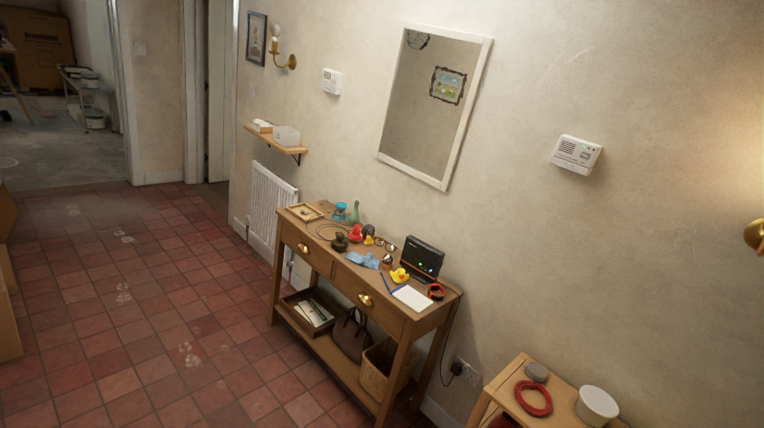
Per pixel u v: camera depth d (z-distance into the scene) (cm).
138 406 179.6
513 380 140.9
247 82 269.3
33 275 239.2
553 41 128.2
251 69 262.4
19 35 506.9
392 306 154.8
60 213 301.5
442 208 172.6
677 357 120.9
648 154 116.0
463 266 170.6
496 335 165.5
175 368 200.8
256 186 275.0
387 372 201.8
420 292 163.9
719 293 110.8
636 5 111.5
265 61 248.8
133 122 337.4
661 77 110.6
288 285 271.4
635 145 117.8
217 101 364.2
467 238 166.4
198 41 333.7
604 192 126.1
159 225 312.9
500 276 158.7
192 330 224.6
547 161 136.8
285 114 244.5
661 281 119.9
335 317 231.3
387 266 173.1
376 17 178.3
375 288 160.4
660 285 120.3
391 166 189.4
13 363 187.0
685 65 106.6
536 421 127.1
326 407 197.3
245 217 295.4
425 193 177.8
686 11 104.4
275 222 266.6
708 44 102.7
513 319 158.3
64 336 205.1
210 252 294.2
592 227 130.6
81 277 245.2
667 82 109.8
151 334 216.6
